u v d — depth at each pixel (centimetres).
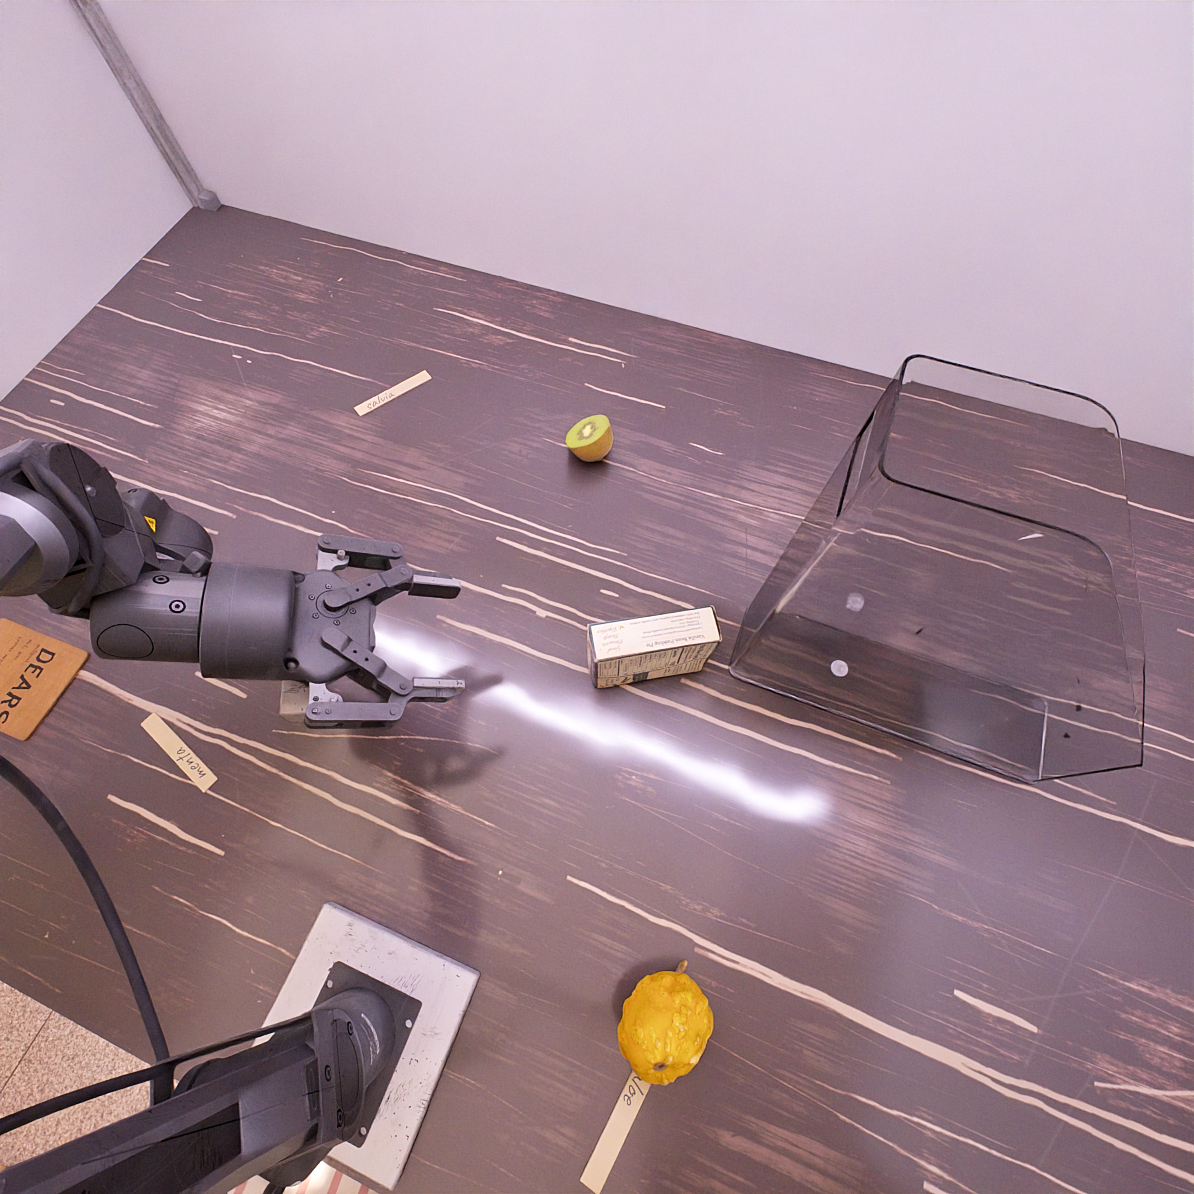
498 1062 43.6
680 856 48.9
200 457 66.4
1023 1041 43.5
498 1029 44.5
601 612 57.8
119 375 71.6
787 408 67.3
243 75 65.9
